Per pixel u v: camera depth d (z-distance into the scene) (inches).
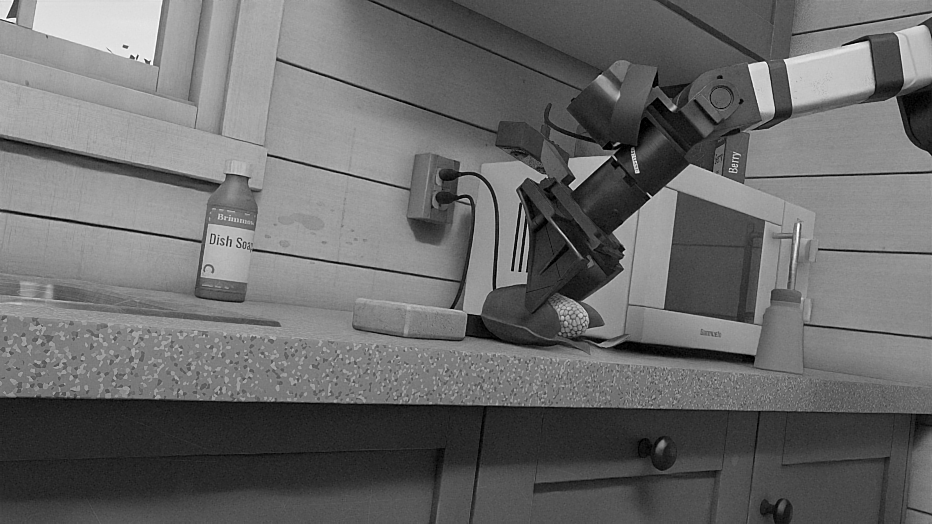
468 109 56.94
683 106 30.68
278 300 47.76
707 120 29.75
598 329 44.23
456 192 54.37
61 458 17.82
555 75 62.75
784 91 30.19
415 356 22.28
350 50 50.20
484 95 57.87
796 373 41.88
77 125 39.18
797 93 30.51
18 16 39.36
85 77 40.03
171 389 17.75
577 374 26.92
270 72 45.92
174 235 43.44
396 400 21.91
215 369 18.41
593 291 33.38
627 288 43.23
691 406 31.62
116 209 41.36
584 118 30.75
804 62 30.63
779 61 30.37
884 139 56.60
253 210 39.91
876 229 56.23
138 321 18.43
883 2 57.84
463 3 55.51
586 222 30.59
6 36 38.91
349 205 50.77
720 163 53.28
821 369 57.73
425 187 52.67
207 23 44.41
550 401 26.09
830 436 43.79
